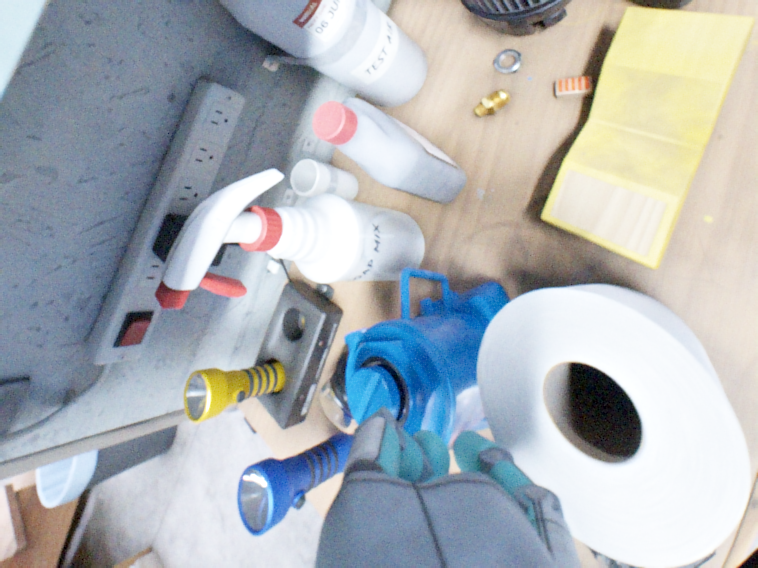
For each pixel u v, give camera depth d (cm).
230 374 48.5
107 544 187.7
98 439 46.9
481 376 24.4
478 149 51.6
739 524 30.8
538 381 22.7
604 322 21.8
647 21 39.4
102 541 190.2
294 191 61.3
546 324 23.3
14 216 36.7
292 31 42.6
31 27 10.2
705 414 18.8
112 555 183.9
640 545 18.8
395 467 16.2
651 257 33.9
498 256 46.4
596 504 20.0
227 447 164.8
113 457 161.2
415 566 11.2
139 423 50.4
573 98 46.8
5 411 38.9
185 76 45.6
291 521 140.1
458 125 54.3
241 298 58.3
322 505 49.7
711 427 18.6
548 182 45.6
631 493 19.4
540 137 47.6
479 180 50.3
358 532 12.2
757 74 38.1
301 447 53.5
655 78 37.8
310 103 60.3
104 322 42.3
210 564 153.6
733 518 17.4
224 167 51.7
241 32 49.6
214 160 46.2
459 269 48.5
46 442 42.9
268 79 53.9
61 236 39.7
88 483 155.4
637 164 37.3
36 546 169.7
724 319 34.6
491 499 12.7
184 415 55.1
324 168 55.9
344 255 39.7
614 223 36.0
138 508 183.3
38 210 37.9
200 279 32.2
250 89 52.2
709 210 37.2
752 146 36.8
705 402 18.9
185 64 45.3
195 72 46.3
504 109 51.2
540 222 44.9
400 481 13.8
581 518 20.2
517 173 47.9
